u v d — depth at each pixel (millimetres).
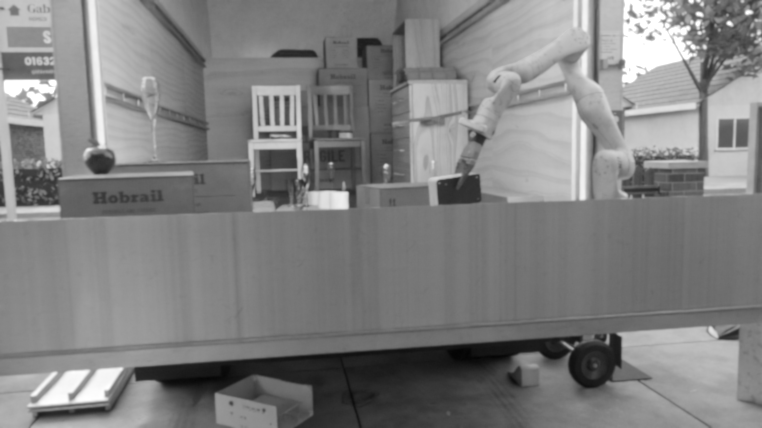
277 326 1232
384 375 3477
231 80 6193
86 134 2243
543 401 3074
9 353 1164
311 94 5490
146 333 1195
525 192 3492
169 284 1192
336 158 5837
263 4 6930
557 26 3010
